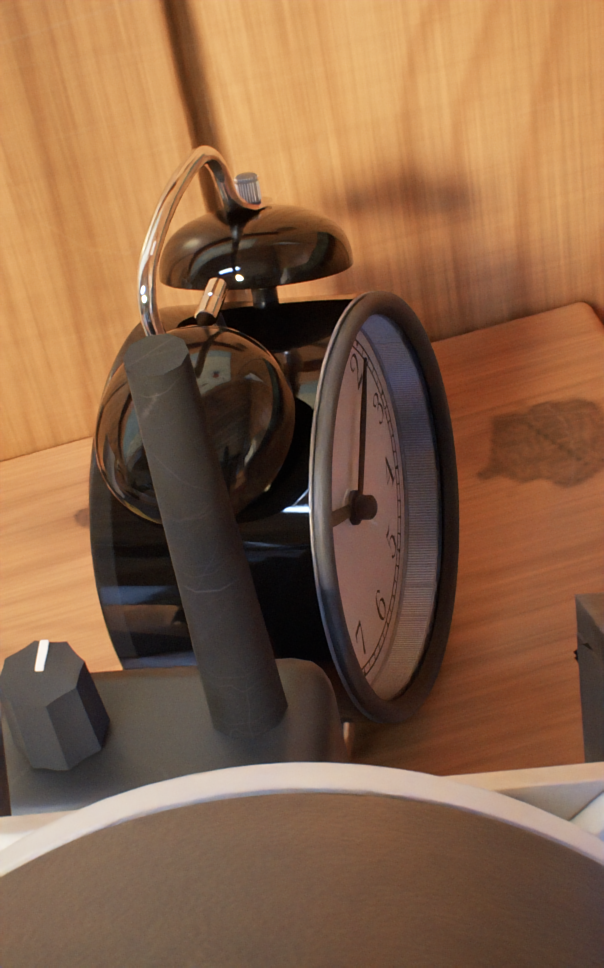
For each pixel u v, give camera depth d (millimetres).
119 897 75
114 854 81
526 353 530
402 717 411
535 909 75
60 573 494
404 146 500
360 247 518
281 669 301
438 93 491
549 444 501
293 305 404
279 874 75
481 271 534
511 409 514
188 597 272
